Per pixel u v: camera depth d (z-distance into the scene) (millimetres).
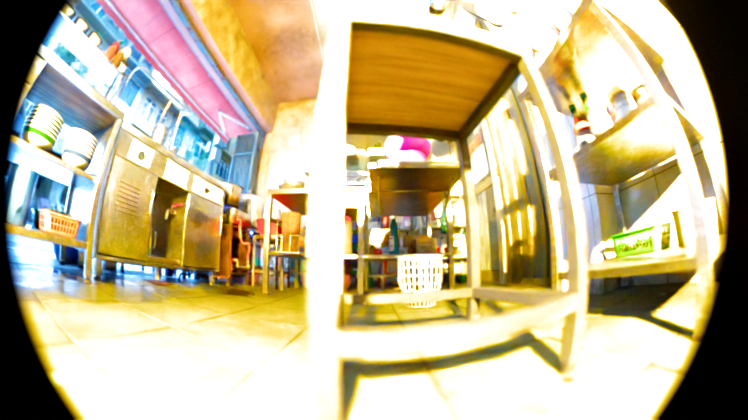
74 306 212
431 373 346
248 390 242
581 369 191
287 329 636
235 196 1813
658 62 225
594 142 367
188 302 723
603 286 542
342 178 613
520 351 352
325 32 2790
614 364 151
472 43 331
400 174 1197
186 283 1217
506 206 1736
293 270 2798
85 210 494
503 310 769
